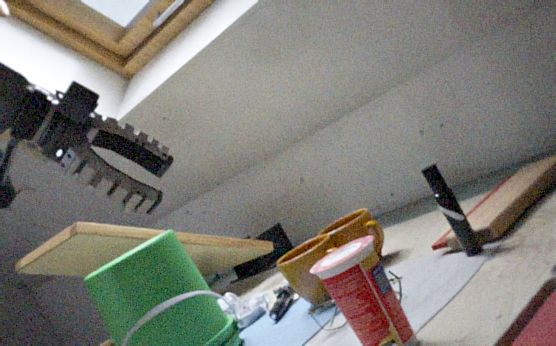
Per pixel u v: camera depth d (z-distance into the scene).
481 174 1.325
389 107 1.402
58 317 2.864
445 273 0.828
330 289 0.656
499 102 1.245
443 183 0.828
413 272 0.907
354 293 0.643
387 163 1.460
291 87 1.431
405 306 0.791
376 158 1.474
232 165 1.747
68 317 2.800
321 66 1.357
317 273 0.653
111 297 0.953
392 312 0.649
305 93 1.440
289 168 1.655
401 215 1.355
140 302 0.946
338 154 1.538
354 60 1.325
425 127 1.366
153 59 1.627
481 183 1.235
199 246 1.386
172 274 0.969
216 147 1.685
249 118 1.554
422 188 1.427
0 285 2.866
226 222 1.893
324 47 1.308
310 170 1.613
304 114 1.505
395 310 0.652
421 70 1.318
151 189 0.578
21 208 2.204
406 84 1.356
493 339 0.583
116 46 1.662
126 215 2.116
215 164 1.757
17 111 0.543
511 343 0.540
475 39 1.223
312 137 1.569
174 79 1.474
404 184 1.453
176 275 0.972
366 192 1.528
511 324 0.548
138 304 0.946
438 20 1.199
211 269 1.602
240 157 1.706
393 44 1.269
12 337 2.830
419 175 1.419
